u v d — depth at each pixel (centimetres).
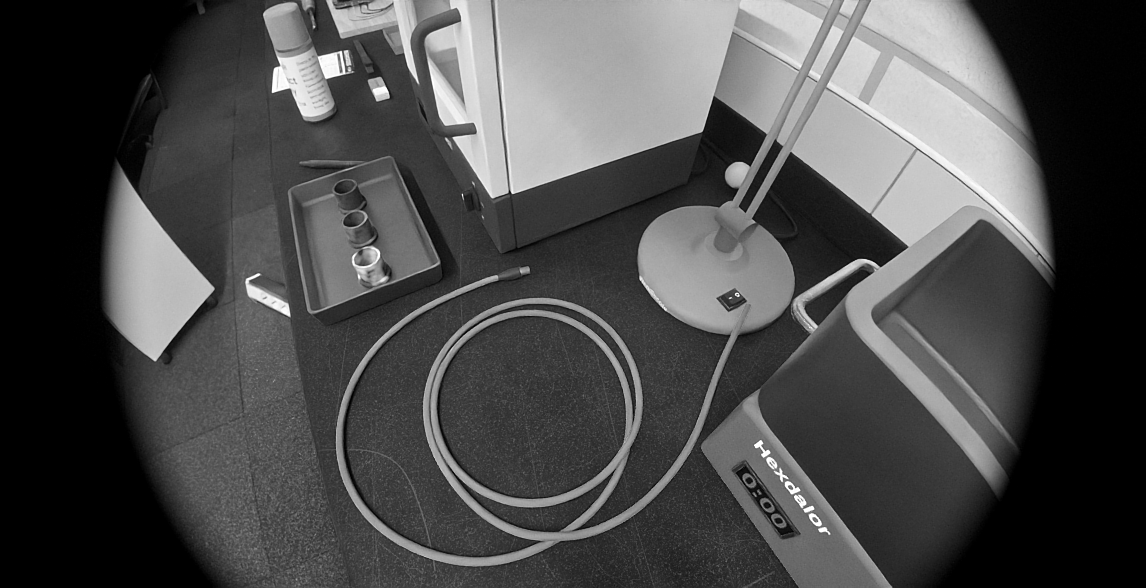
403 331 39.0
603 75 34.5
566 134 37.0
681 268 42.0
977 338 24.0
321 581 94.5
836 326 17.4
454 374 36.6
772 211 52.1
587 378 37.0
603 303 42.1
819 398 19.2
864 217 44.1
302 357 36.7
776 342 40.2
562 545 28.9
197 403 119.6
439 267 41.0
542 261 45.1
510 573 27.6
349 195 45.8
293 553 97.7
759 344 40.0
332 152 55.5
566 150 38.4
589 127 37.8
